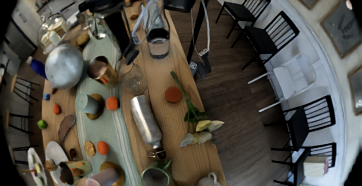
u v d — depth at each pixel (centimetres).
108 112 37.5
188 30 158.1
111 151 32.4
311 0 40.2
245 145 108.8
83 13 42.5
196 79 130.5
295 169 61.4
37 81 92.4
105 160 30.5
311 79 71.7
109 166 29.7
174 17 166.9
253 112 124.3
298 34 75.1
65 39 44.4
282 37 106.4
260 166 99.4
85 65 42.7
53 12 90.0
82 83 39.5
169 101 40.9
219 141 108.5
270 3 100.3
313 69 66.9
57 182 16.4
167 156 35.1
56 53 22.9
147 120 32.9
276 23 107.0
